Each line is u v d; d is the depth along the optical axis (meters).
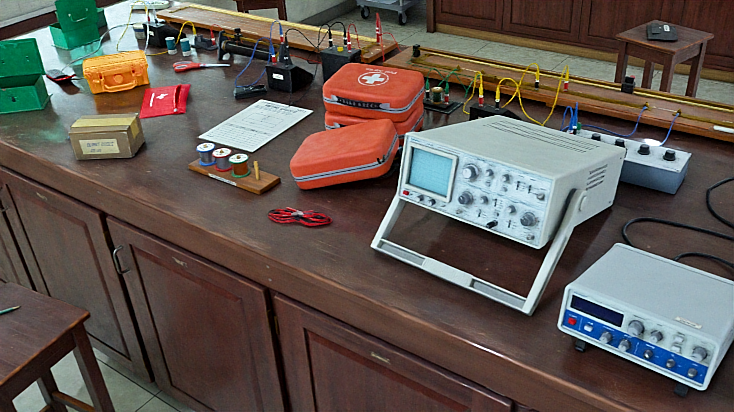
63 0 2.712
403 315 1.375
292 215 1.665
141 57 2.428
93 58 2.448
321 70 2.469
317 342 1.611
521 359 1.251
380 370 1.518
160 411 2.356
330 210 1.700
